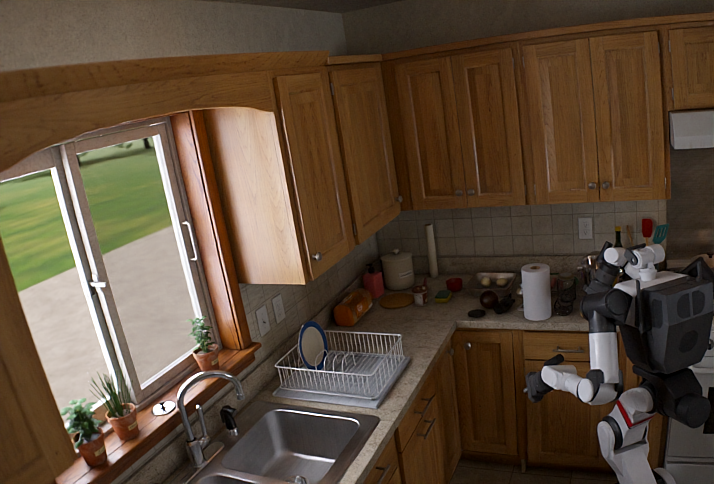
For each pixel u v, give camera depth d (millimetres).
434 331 2535
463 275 3162
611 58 2259
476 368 2699
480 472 2859
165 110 1417
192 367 2051
